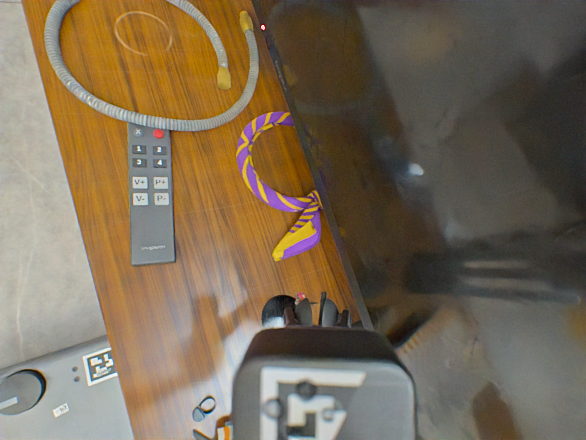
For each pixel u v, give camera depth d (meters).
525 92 0.144
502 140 0.159
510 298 0.177
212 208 0.368
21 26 0.801
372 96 0.235
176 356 0.318
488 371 0.204
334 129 0.292
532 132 0.146
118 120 0.349
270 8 0.342
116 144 0.343
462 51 0.165
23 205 0.716
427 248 0.225
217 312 0.344
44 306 0.689
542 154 0.144
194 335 0.330
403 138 0.218
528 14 0.135
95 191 0.324
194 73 0.400
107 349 0.587
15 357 0.651
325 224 0.425
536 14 0.133
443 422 0.260
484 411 0.216
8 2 0.803
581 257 0.141
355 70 0.244
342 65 0.257
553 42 0.130
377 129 0.239
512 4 0.139
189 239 0.350
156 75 0.379
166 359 0.314
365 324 0.337
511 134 0.154
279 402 0.080
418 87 0.196
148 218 0.321
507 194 0.163
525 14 0.136
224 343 0.339
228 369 0.335
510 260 0.171
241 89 0.422
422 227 0.224
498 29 0.147
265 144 0.417
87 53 0.353
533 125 0.144
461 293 0.208
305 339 0.091
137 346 0.307
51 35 0.330
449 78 0.176
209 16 0.428
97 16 0.367
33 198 0.726
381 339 0.093
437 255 0.218
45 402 0.535
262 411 0.080
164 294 0.327
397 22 0.197
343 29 0.244
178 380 0.314
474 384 0.218
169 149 0.346
